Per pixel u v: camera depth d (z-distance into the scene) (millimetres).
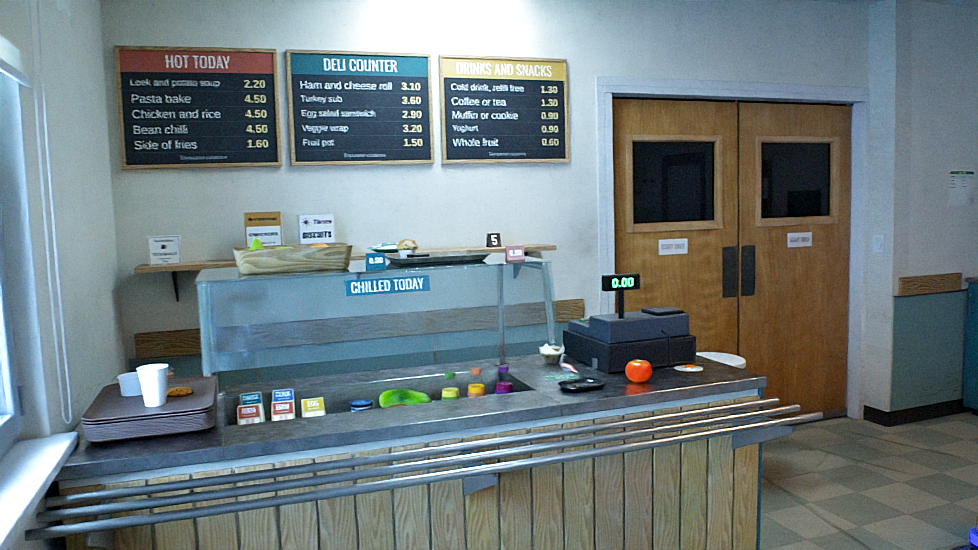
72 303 2347
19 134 1870
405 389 2571
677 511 2459
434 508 2169
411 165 3702
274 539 2020
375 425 2098
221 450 1938
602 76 3994
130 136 3248
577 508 2330
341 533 2082
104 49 3196
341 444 2044
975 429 4523
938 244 4677
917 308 4653
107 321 2951
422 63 3656
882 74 4527
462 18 3721
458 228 3812
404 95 3640
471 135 3772
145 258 3330
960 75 4622
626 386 2448
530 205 3933
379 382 2637
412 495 2143
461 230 3818
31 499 1520
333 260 2267
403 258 2333
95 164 2895
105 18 3186
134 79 3232
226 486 1965
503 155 3839
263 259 2188
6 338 1816
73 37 2579
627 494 2387
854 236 4781
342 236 3619
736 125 4421
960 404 4876
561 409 2263
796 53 4425
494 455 2018
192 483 1857
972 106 4681
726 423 2494
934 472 3859
